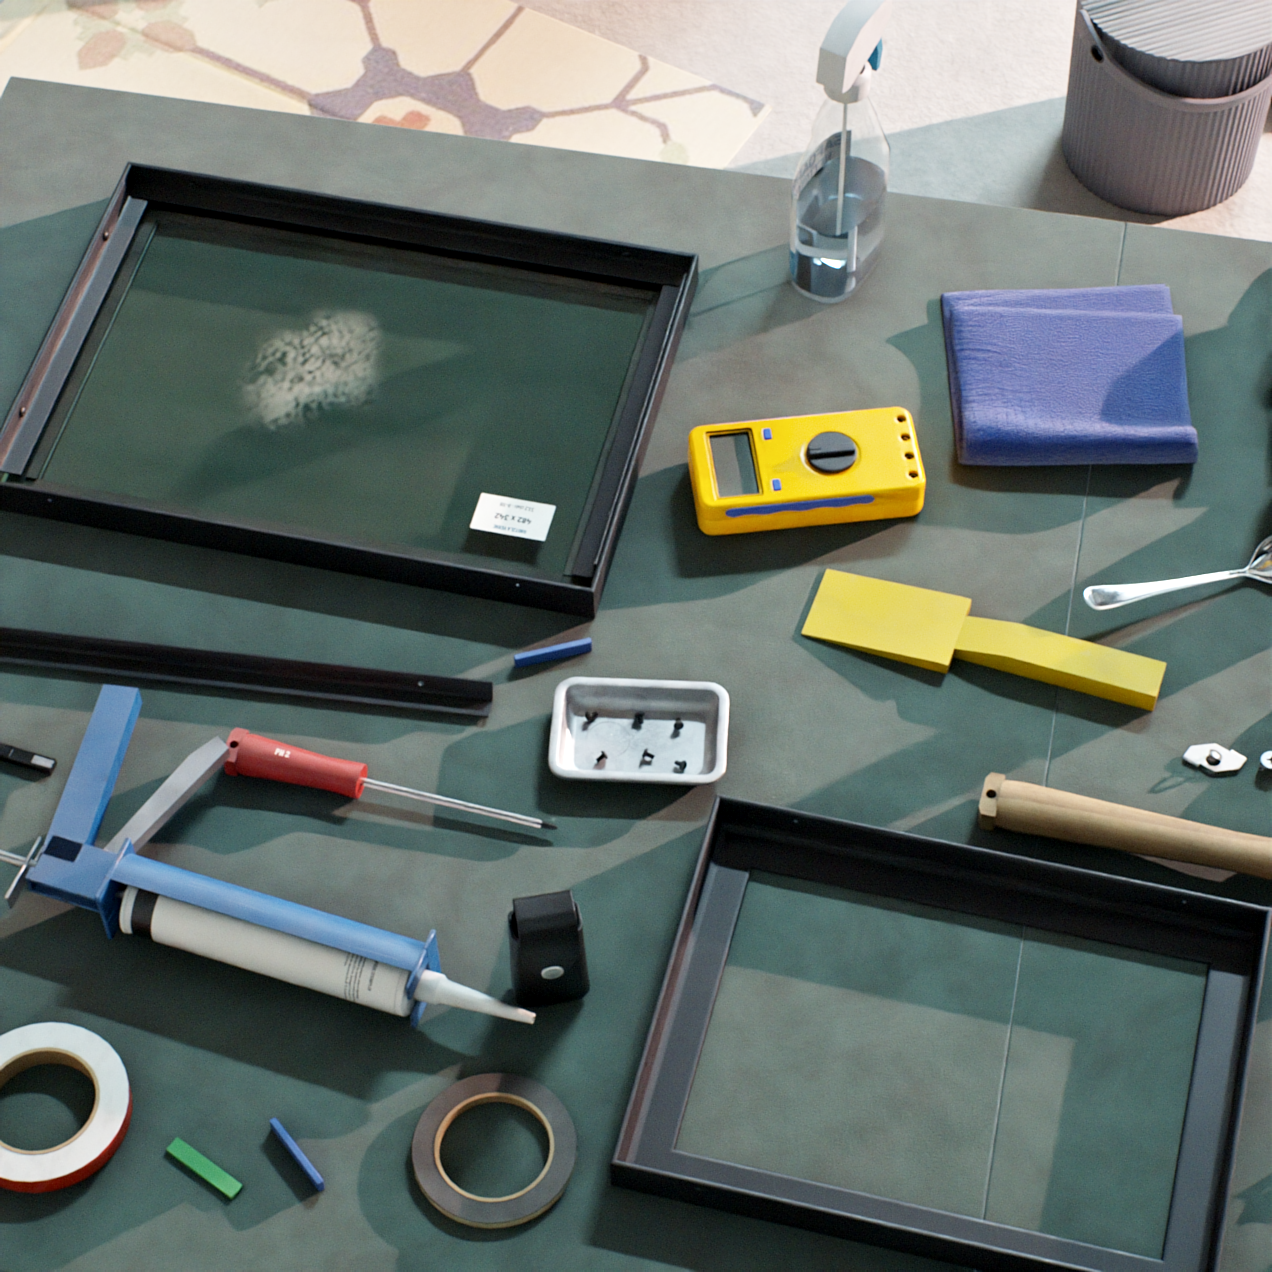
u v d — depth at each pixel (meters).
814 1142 1.943
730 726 2.143
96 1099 1.951
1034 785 2.082
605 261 2.397
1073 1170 1.928
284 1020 2.005
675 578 2.225
